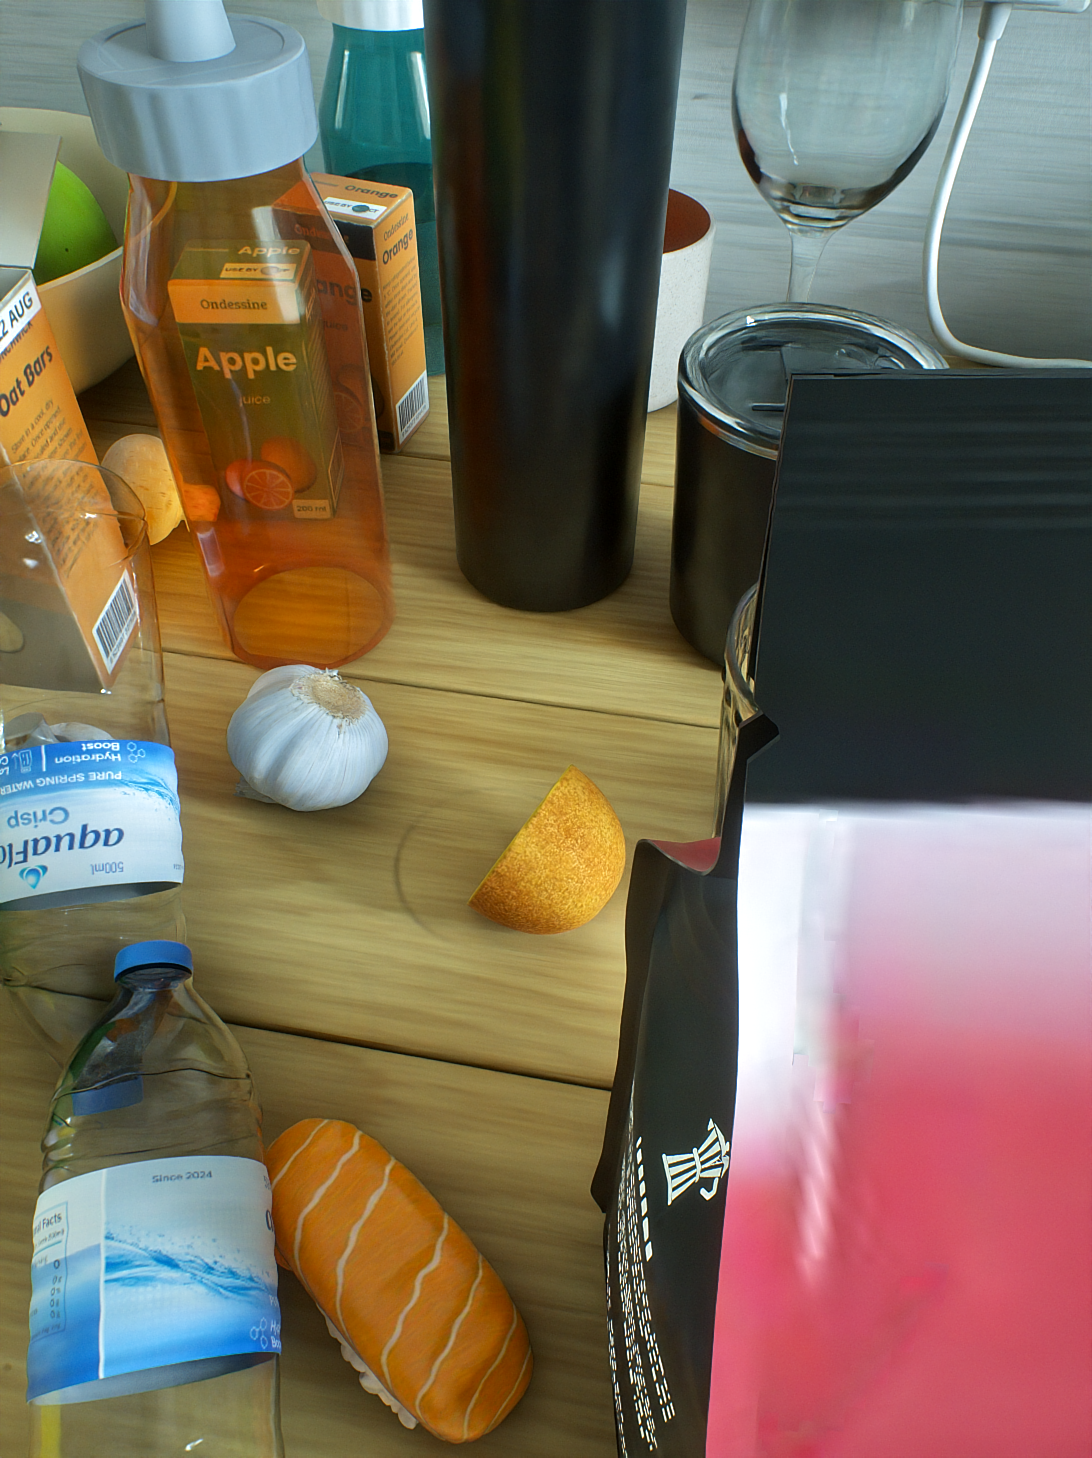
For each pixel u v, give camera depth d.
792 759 0.079
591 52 0.277
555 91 0.283
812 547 0.071
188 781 0.369
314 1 0.507
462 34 0.281
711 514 0.355
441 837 0.355
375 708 0.392
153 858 0.287
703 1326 0.127
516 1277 0.268
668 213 0.506
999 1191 0.096
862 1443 0.105
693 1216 0.138
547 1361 0.256
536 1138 0.290
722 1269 0.097
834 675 0.076
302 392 0.414
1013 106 0.489
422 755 0.377
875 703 0.077
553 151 0.294
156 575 0.438
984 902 0.086
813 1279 0.099
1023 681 0.077
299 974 0.321
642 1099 0.155
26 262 0.319
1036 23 0.464
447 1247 0.248
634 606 0.429
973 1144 0.094
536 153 0.295
